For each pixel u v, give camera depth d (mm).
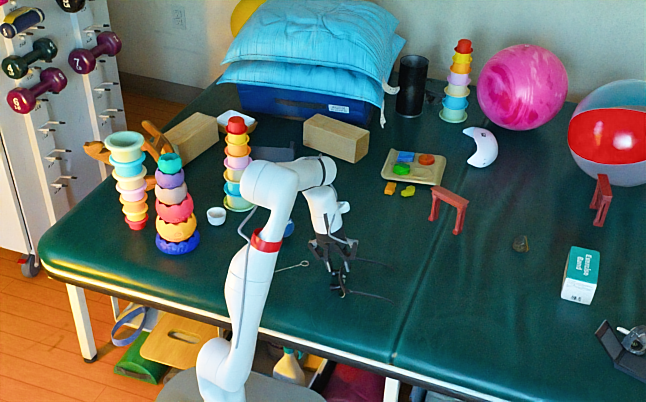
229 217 2201
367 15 2580
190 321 2298
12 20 2176
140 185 2049
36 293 2654
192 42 3591
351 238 2138
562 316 1904
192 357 2188
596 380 1738
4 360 2406
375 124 2668
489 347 1809
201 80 3698
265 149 2299
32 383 2333
